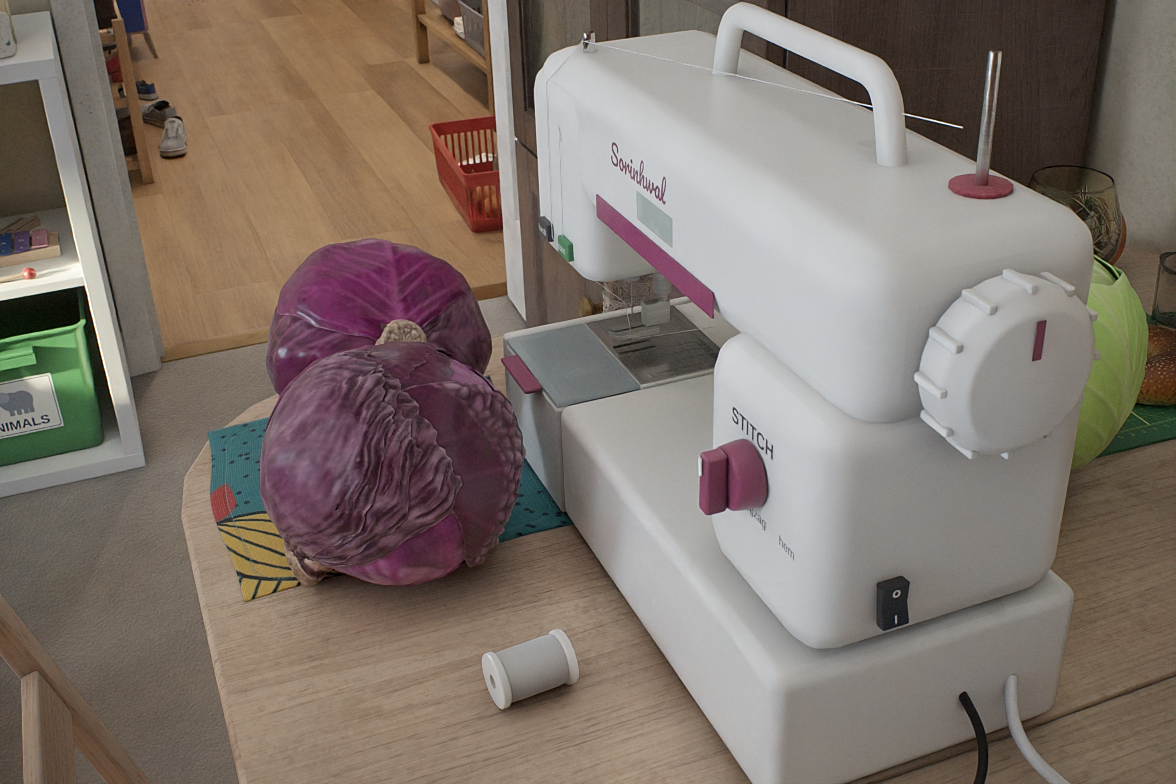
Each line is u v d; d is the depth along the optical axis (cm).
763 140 62.7
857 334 51.7
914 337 51.8
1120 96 123.8
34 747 87.0
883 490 54.9
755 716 60.7
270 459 72.1
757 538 60.1
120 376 225.8
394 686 71.7
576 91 75.5
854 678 59.6
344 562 73.0
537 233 183.8
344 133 401.5
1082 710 68.0
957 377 50.2
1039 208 54.0
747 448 58.0
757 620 61.9
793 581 57.6
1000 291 50.3
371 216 339.1
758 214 57.3
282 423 72.8
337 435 70.3
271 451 72.2
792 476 55.3
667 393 81.5
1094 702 68.8
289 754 67.4
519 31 171.0
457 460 71.6
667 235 66.5
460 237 324.3
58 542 214.9
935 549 57.7
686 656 68.0
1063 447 58.0
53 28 232.6
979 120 121.3
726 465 57.8
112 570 207.6
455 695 70.9
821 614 57.4
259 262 315.3
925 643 60.5
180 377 264.7
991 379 50.3
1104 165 127.9
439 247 319.2
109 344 222.5
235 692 71.7
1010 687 63.7
